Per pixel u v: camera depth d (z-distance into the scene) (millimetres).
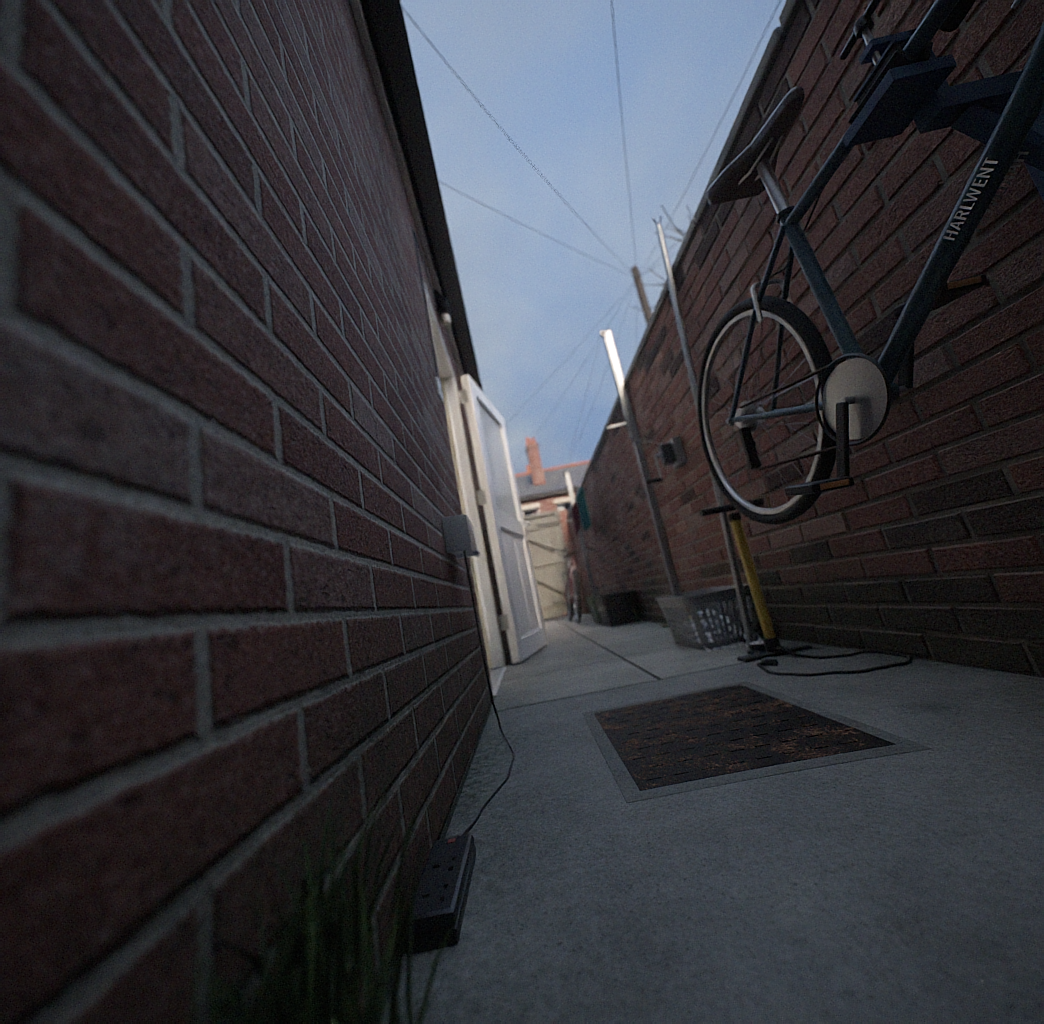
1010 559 943
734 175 1138
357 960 305
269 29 649
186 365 318
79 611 210
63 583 206
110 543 232
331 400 598
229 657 303
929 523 1097
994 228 877
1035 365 850
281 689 356
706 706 1113
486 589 2794
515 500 3652
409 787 607
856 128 798
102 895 200
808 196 968
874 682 1064
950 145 922
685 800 674
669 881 504
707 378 1563
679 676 1516
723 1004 359
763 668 1361
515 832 675
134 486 253
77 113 273
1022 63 798
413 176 2175
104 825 205
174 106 373
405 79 1781
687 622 1998
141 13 358
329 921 278
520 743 1111
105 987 196
